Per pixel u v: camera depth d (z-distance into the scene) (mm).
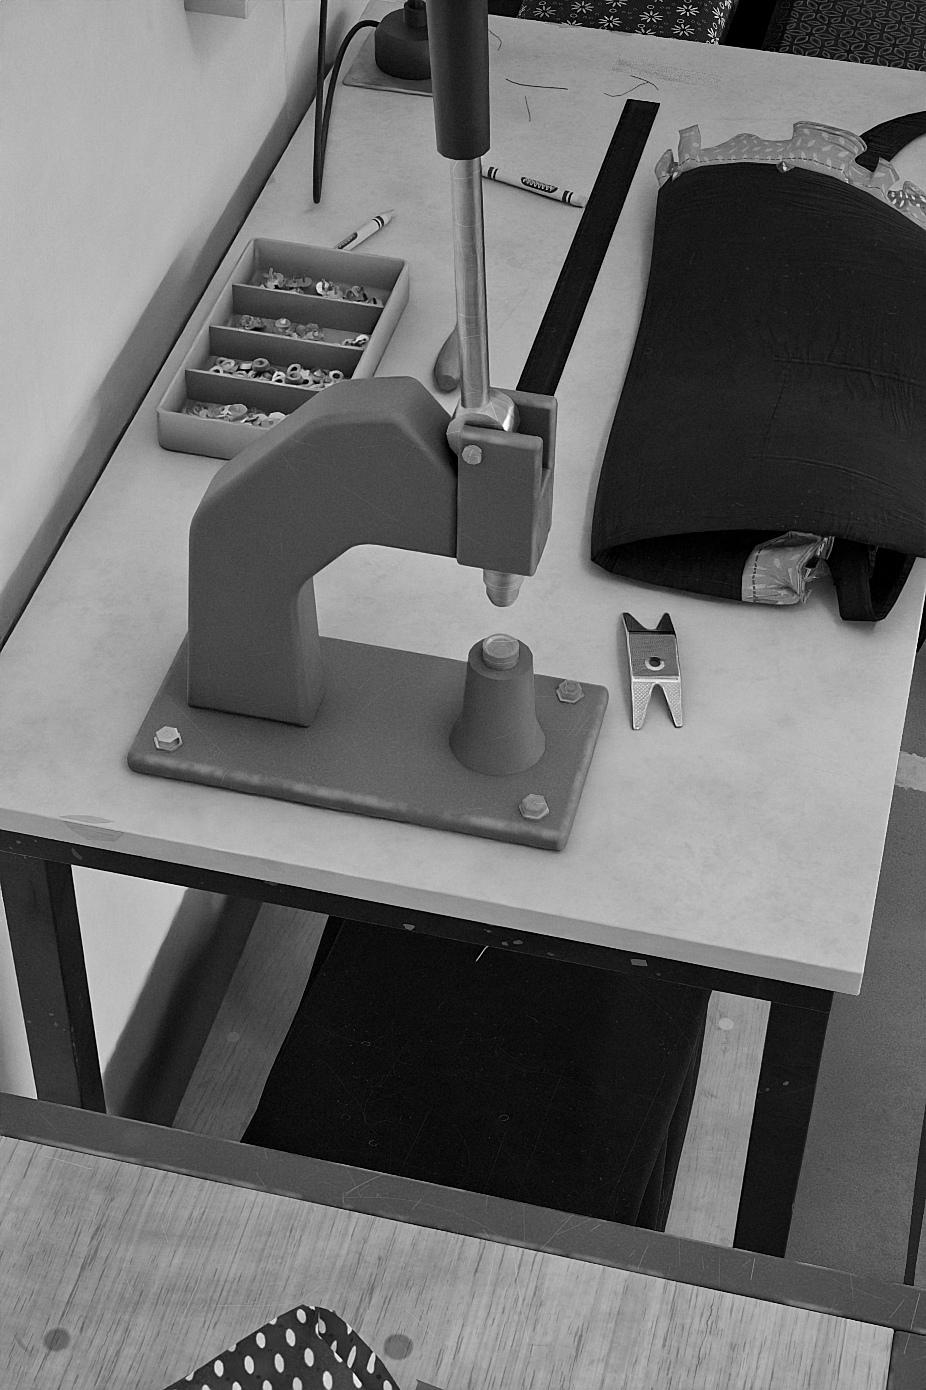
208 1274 1129
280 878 1270
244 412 1508
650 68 1853
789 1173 1407
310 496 1196
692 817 1287
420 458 1163
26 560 1446
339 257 1618
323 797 1280
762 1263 1136
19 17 1292
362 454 1170
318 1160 1174
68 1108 1194
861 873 1260
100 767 1307
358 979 1825
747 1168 1414
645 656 1358
